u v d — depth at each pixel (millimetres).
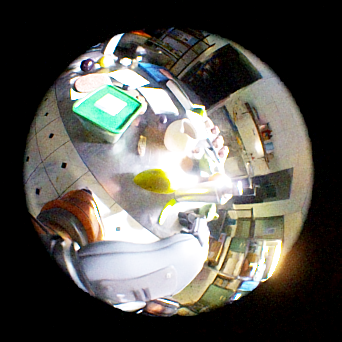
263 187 3196
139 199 177
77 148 120
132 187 174
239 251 1851
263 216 2280
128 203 161
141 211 173
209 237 1311
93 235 326
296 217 956
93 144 140
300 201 896
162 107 276
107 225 727
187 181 276
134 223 901
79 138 123
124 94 138
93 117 99
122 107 132
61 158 558
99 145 148
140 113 205
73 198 435
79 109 84
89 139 136
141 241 882
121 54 220
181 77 1476
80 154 123
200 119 327
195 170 315
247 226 2627
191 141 194
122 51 228
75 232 218
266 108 921
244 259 772
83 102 88
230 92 3125
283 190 2142
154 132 239
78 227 256
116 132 117
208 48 680
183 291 906
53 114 449
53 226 139
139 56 256
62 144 570
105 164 150
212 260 965
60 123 541
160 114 272
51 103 378
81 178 676
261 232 1977
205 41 526
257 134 1355
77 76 101
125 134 186
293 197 1138
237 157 1971
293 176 1026
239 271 650
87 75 117
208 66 1504
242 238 2133
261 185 3367
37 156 337
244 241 1993
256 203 2263
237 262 1587
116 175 159
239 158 1949
